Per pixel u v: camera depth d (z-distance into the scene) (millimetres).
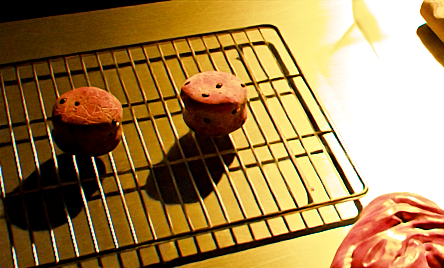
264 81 1061
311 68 1108
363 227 859
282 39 1121
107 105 934
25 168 943
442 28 1148
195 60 1076
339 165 984
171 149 982
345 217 928
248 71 1094
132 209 912
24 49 1091
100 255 846
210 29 1151
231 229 903
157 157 971
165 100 1025
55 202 911
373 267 817
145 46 1092
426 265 827
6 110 983
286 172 970
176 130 1005
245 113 987
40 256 859
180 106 1036
